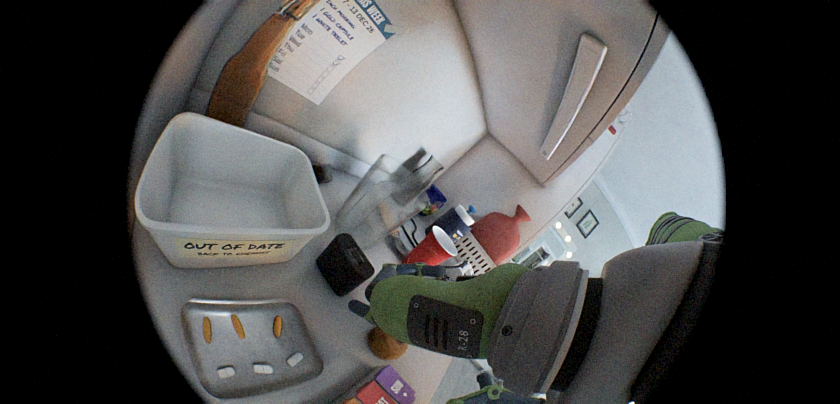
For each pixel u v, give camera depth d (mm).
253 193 162
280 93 190
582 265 1384
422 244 349
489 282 70
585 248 1403
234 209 123
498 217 642
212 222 86
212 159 87
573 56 127
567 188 592
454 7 204
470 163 791
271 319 95
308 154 324
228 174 117
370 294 104
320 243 226
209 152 79
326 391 75
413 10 187
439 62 330
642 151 586
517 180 693
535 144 460
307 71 193
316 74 209
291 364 72
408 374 157
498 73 334
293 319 115
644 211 788
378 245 347
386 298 91
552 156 414
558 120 265
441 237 392
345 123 338
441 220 589
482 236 646
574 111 205
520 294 51
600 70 103
